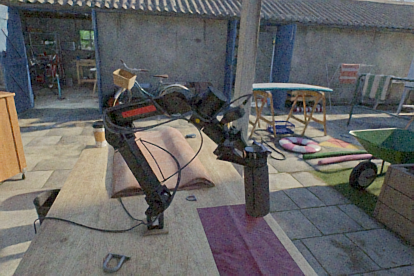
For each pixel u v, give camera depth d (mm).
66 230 844
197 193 1099
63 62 8889
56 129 4164
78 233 833
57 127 4267
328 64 6679
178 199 1049
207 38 5820
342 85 6978
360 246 1864
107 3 5167
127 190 1084
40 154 3194
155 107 708
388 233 2016
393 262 1731
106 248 776
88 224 877
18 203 2199
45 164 2934
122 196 1045
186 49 5803
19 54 4963
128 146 789
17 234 1843
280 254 779
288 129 4397
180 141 1572
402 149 2844
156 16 5448
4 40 4571
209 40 5844
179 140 1586
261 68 8418
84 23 8637
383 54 6931
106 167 1299
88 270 697
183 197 1064
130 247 784
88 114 5155
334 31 6413
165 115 5315
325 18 6252
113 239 814
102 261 728
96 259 734
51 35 8547
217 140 681
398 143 2890
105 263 711
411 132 2847
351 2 7927
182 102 671
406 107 6329
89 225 873
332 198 2478
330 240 1911
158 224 847
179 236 840
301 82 6684
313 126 4961
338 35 6471
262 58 8314
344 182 2803
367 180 2597
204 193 1101
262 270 716
